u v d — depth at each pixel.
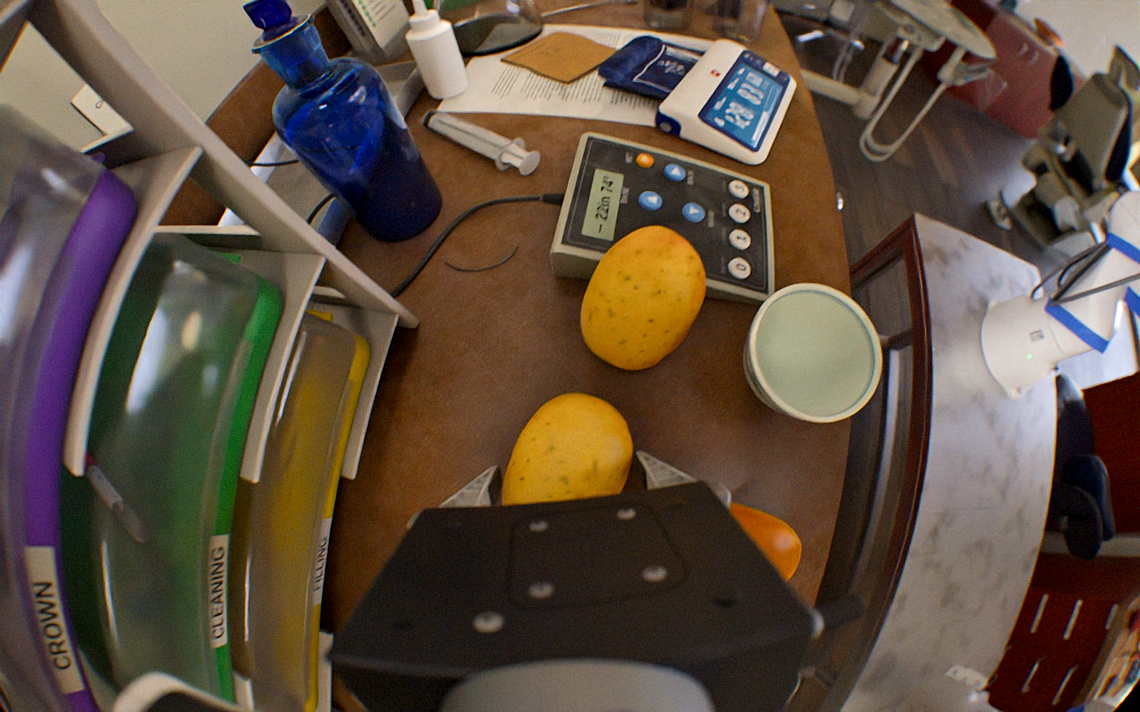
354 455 0.234
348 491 0.260
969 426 0.405
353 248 0.326
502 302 0.299
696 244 0.278
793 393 0.247
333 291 0.254
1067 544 0.344
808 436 0.252
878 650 0.314
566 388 0.276
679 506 0.127
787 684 0.060
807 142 0.337
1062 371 0.998
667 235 0.208
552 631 0.073
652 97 0.363
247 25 0.271
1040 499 0.336
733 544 0.098
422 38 0.296
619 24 0.420
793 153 0.332
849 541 0.951
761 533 0.188
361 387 0.248
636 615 0.076
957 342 0.447
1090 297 0.226
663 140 0.342
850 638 0.825
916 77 1.649
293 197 0.349
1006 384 0.406
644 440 0.262
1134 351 0.906
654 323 0.216
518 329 0.292
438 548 0.115
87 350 0.070
